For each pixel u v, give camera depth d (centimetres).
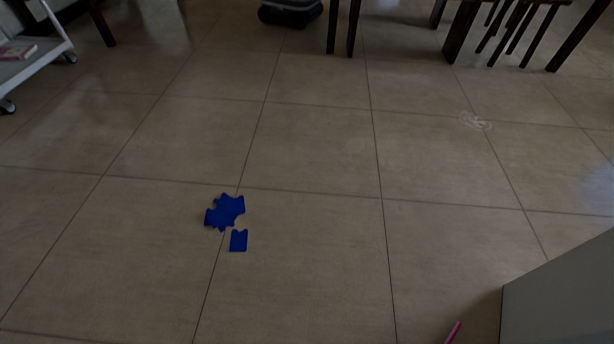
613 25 252.1
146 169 116.8
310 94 156.5
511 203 111.7
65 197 106.0
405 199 111.3
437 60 189.3
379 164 123.3
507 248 98.4
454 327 80.2
